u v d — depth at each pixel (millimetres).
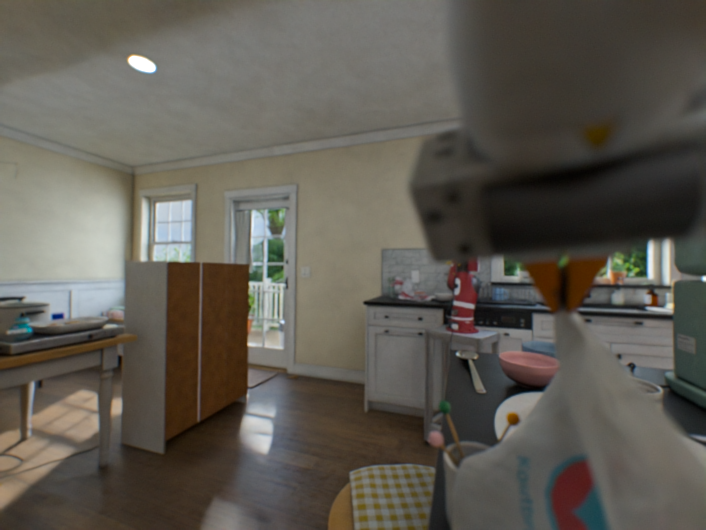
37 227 3324
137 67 2131
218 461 1829
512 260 164
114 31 1819
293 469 1762
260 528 1357
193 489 1594
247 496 1548
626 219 102
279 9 1655
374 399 2458
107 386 1780
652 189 97
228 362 2429
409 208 3004
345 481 1665
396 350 2413
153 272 1947
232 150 3607
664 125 92
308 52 1978
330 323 3263
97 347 1689
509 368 636
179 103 2599
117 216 4096
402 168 3034
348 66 2109
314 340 3322
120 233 4133
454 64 105
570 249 119
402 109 2661
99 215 3893
